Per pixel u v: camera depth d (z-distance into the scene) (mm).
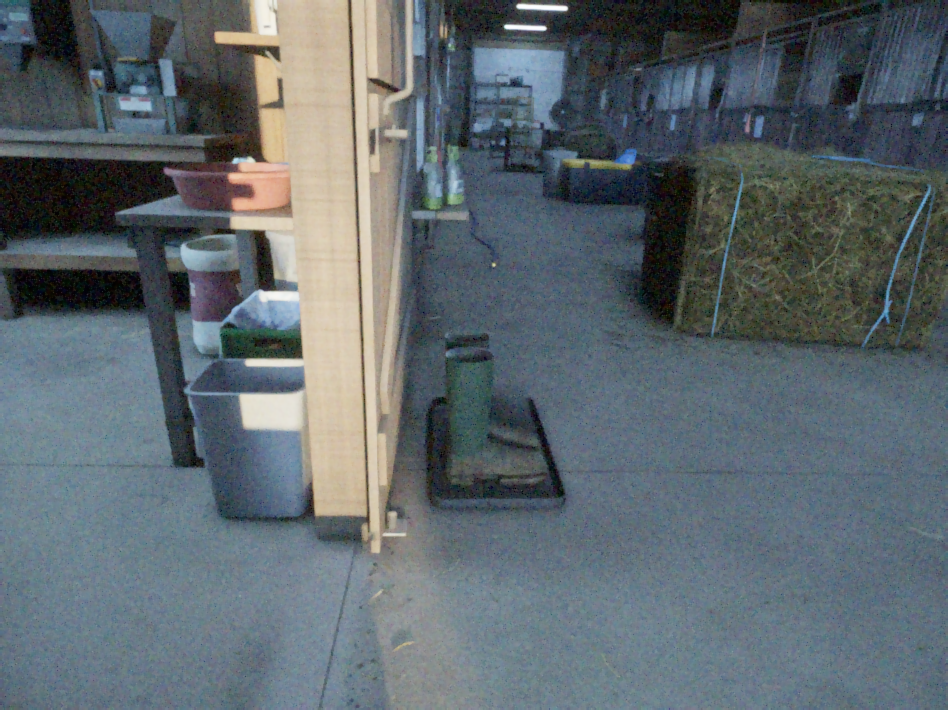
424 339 2766
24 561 1347
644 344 2807
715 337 2935
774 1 13785
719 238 2742
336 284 1213
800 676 1136
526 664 1140
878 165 3009
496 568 1379
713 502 1651
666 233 3324
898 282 2727
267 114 3046
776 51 8316
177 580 1310
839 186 2593
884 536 1538
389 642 1176
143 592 1274
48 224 3212
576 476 1747
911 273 2701
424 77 3926
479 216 6229
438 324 2972
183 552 1392
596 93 18742
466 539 1470
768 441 1982
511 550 1438
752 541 1501
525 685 1097
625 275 4049
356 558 1394
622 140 15678
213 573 1333
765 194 2650
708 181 2699
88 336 2653
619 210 7020
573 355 2644
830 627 1251
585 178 7367
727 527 1550
